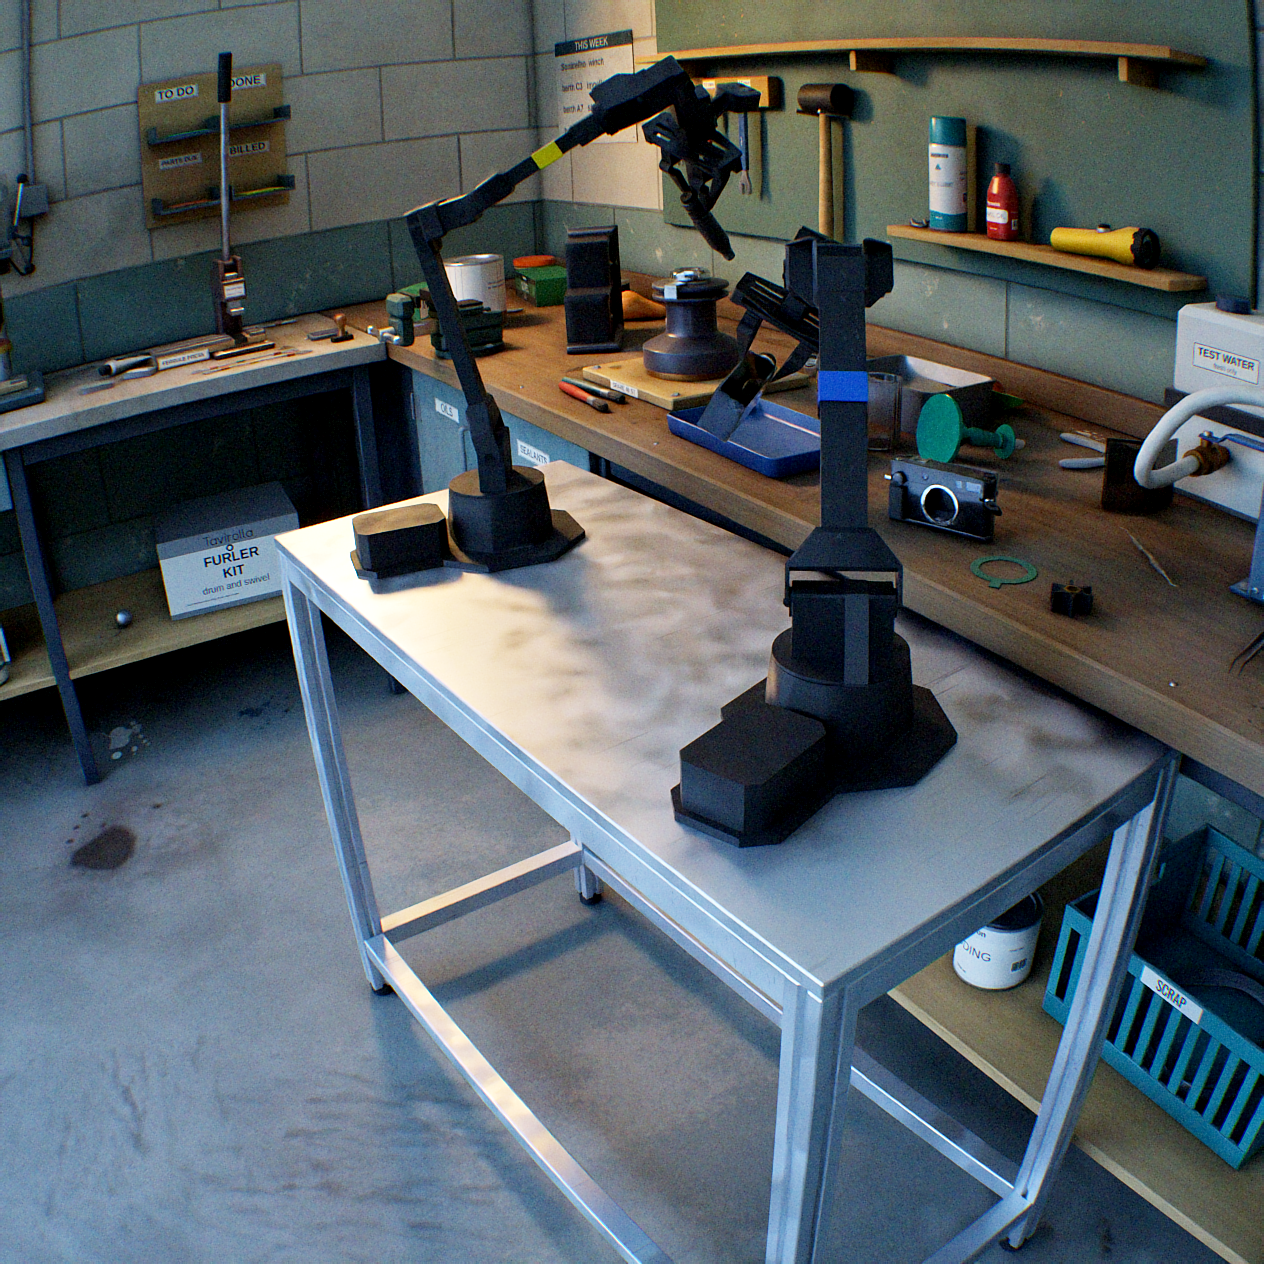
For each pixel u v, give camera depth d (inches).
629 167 109.04
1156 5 53.51
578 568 55.65
